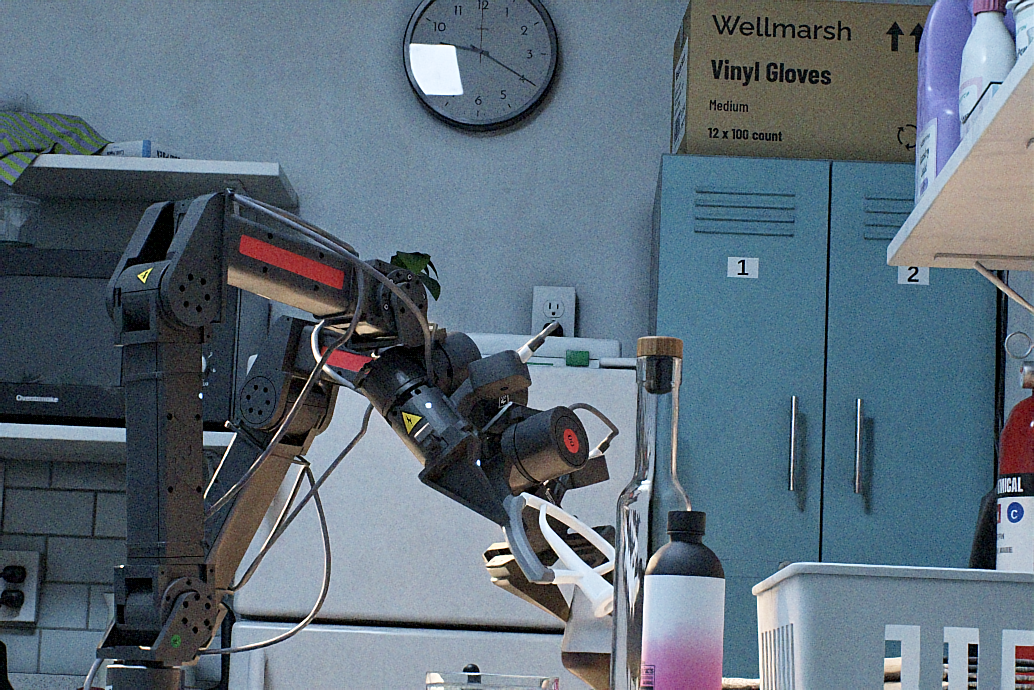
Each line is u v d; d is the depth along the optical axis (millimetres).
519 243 4131
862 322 3644
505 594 3404
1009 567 2837
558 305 4081
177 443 2055
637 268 4121
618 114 4157
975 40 2496
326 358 2216
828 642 1449
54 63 4192
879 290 3650
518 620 3399
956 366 3632
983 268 2649
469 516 3420
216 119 4172
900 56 3781
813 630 1452
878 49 3782
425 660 3394
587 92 4164
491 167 4150
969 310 3643
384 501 3425
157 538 2042
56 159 3901
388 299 2235
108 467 4095
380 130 4163
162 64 4187
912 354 3636
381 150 4158
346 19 4191
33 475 4096
